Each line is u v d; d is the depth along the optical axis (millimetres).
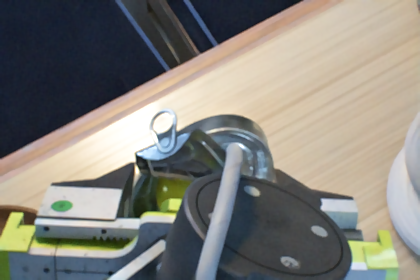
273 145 624
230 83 650
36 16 1052
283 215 309
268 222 301
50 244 413
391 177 594
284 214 310
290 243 294
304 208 318
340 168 615
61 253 406
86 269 408
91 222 413
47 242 414
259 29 709
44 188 609
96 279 411
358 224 594
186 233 287
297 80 651
